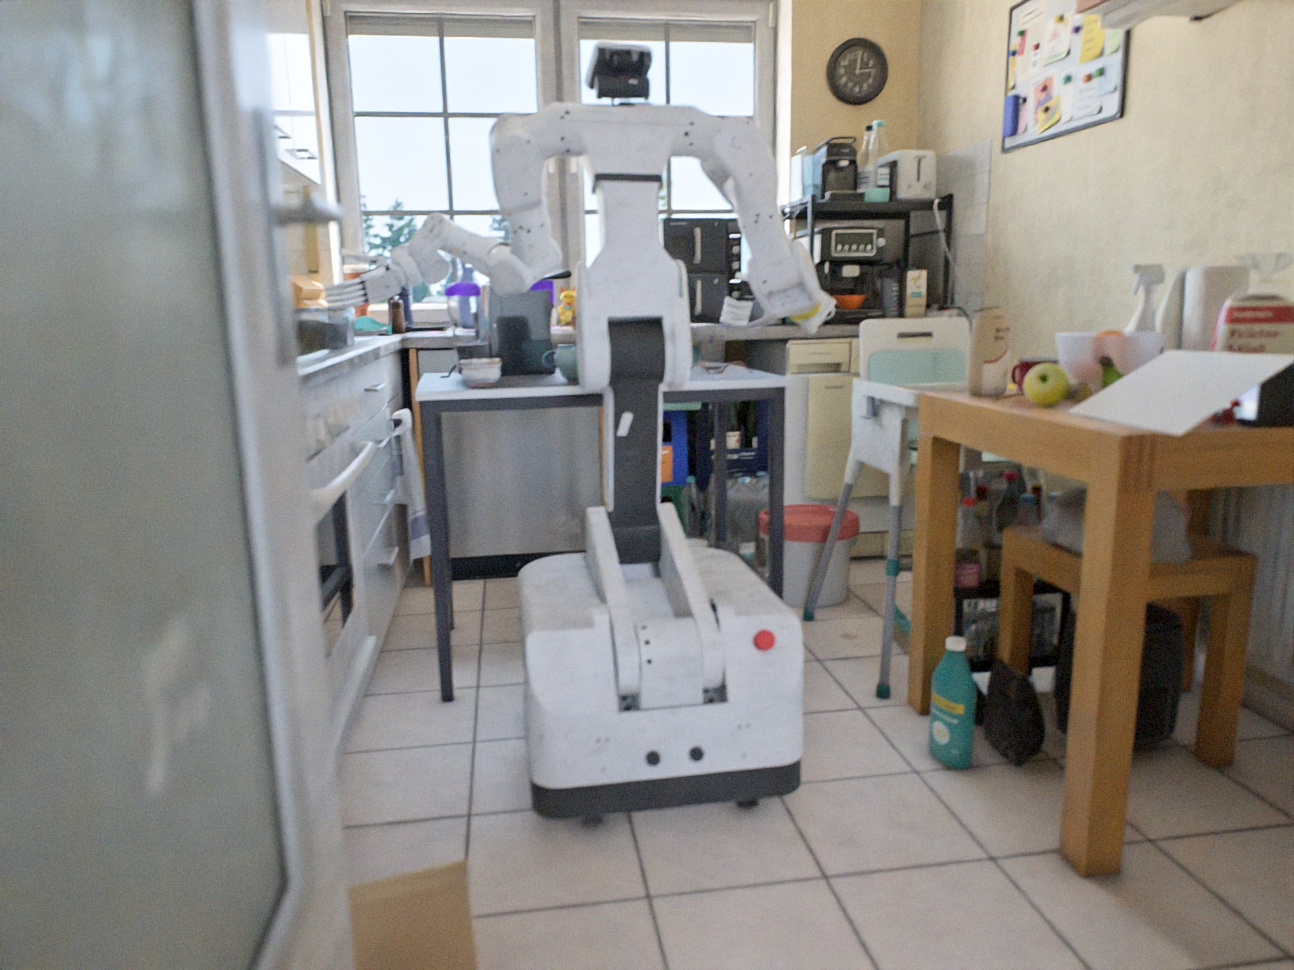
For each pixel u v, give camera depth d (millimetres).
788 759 1704
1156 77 2346
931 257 3622
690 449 3550
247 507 782
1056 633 2633
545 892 1523
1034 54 2852
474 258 2111
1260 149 2037
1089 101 2601
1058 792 1797
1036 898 1484
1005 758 1932
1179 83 2268
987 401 1837
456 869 1161
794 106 3613
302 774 855
